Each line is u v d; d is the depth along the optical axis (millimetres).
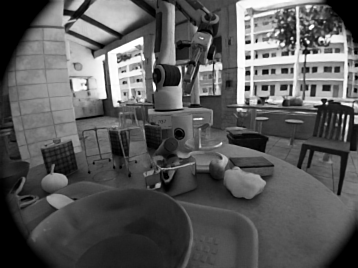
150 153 634
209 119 827
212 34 581
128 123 5960
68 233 195
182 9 651
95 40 6973
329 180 1699
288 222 267
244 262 188
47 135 1109
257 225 269
